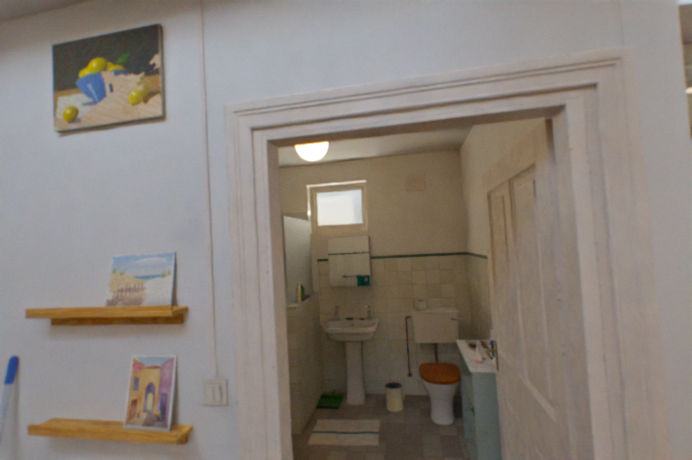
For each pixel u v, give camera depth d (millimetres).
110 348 1193
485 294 2780
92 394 1202
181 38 1173
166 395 1114
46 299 1252
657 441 851
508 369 1694
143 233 1181
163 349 1153
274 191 1145
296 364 3021
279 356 1101
